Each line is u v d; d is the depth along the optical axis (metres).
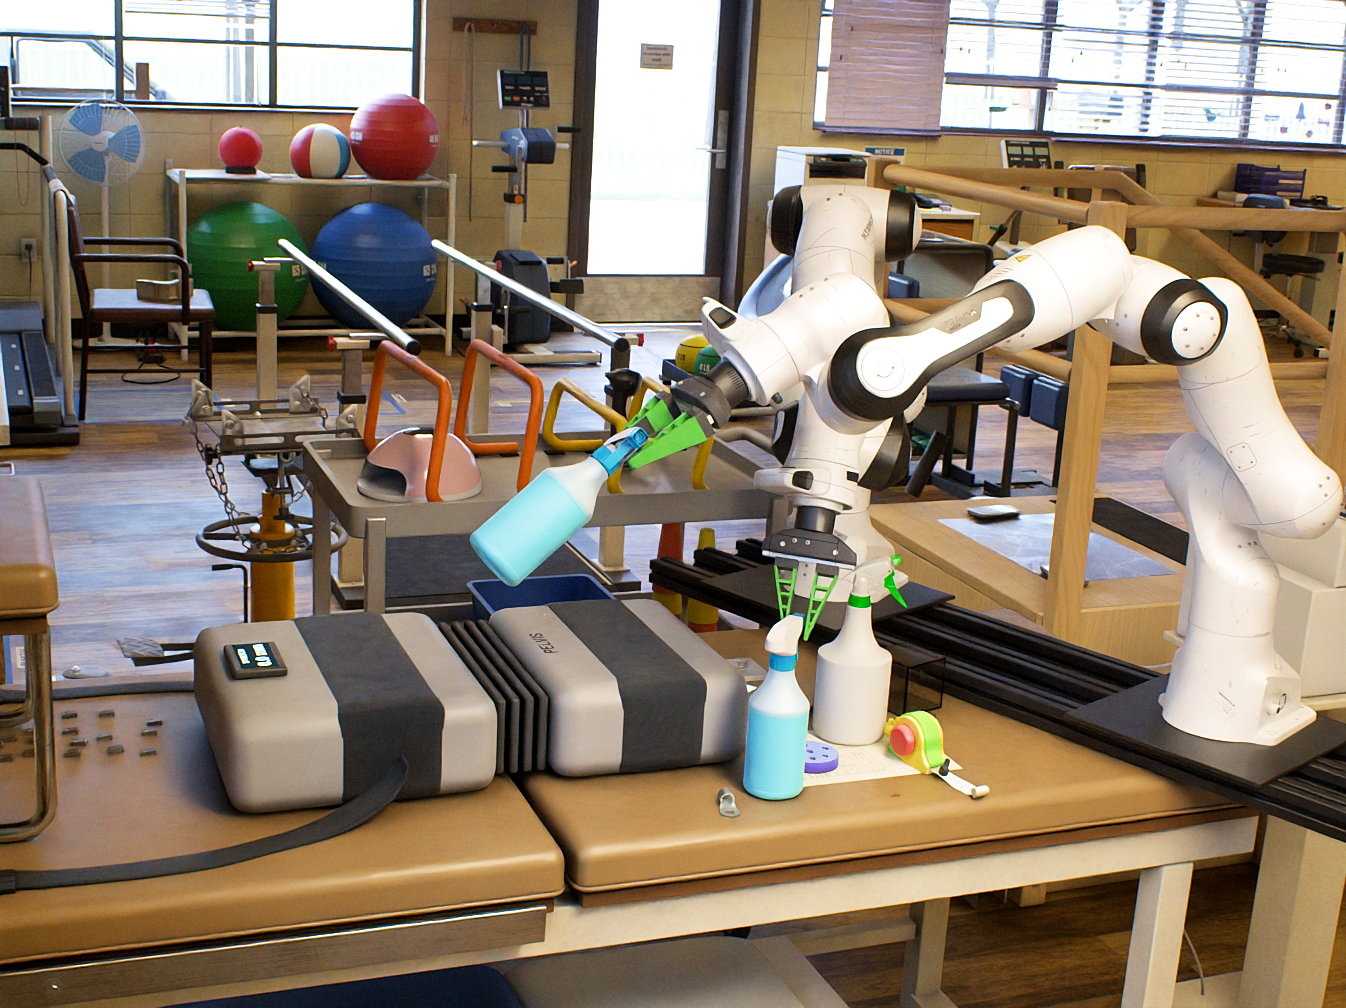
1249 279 4.419
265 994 2.481
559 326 9.852
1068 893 3.657
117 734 2.284
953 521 4.101
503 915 2.013
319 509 3.347
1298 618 2.634
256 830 2.042
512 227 9.240
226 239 8.501
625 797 2.187
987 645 2.684
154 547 5.618
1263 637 2.330
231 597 5.189
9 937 1.826
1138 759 2.363
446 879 1.991
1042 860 2.327
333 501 3.030
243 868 1.950
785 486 2.179
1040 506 4.280
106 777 2.156
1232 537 2.340
